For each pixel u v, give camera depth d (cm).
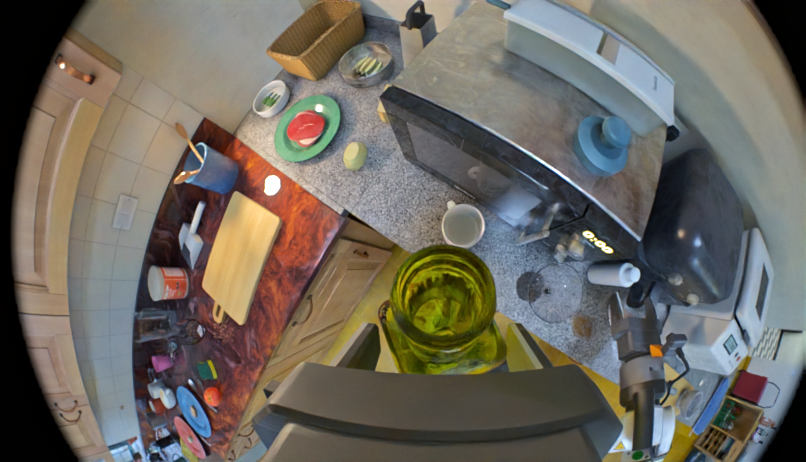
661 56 24.7
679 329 40.7
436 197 61.3
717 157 28.5
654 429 17.6
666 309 49.6
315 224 64.0
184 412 61.2
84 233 25.9
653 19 19.2
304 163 66.8
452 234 59.2
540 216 41.2
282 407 5.1
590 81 32.6
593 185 30.9
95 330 31.7
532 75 33.8
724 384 35.2
